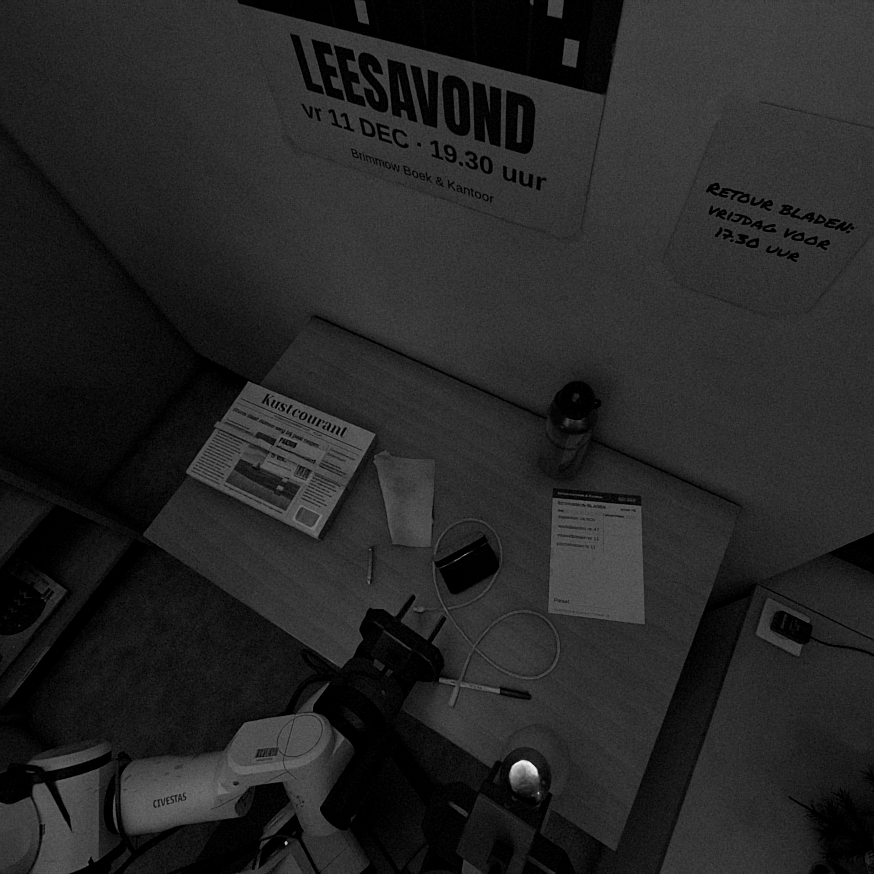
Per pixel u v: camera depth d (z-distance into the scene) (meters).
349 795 0.564
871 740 1.027
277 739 0.587
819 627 1.117
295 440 1.033
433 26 0.514
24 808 0.547
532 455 1.008
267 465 1.016
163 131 0.907
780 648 1.108
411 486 0.996
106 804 0.589
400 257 0.854
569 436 0.819
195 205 1.067
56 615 1.616
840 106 0.403
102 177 1.183
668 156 0.501
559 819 1.387
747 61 0.410
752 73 0.415
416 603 0.913
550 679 0.845
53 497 1.380
